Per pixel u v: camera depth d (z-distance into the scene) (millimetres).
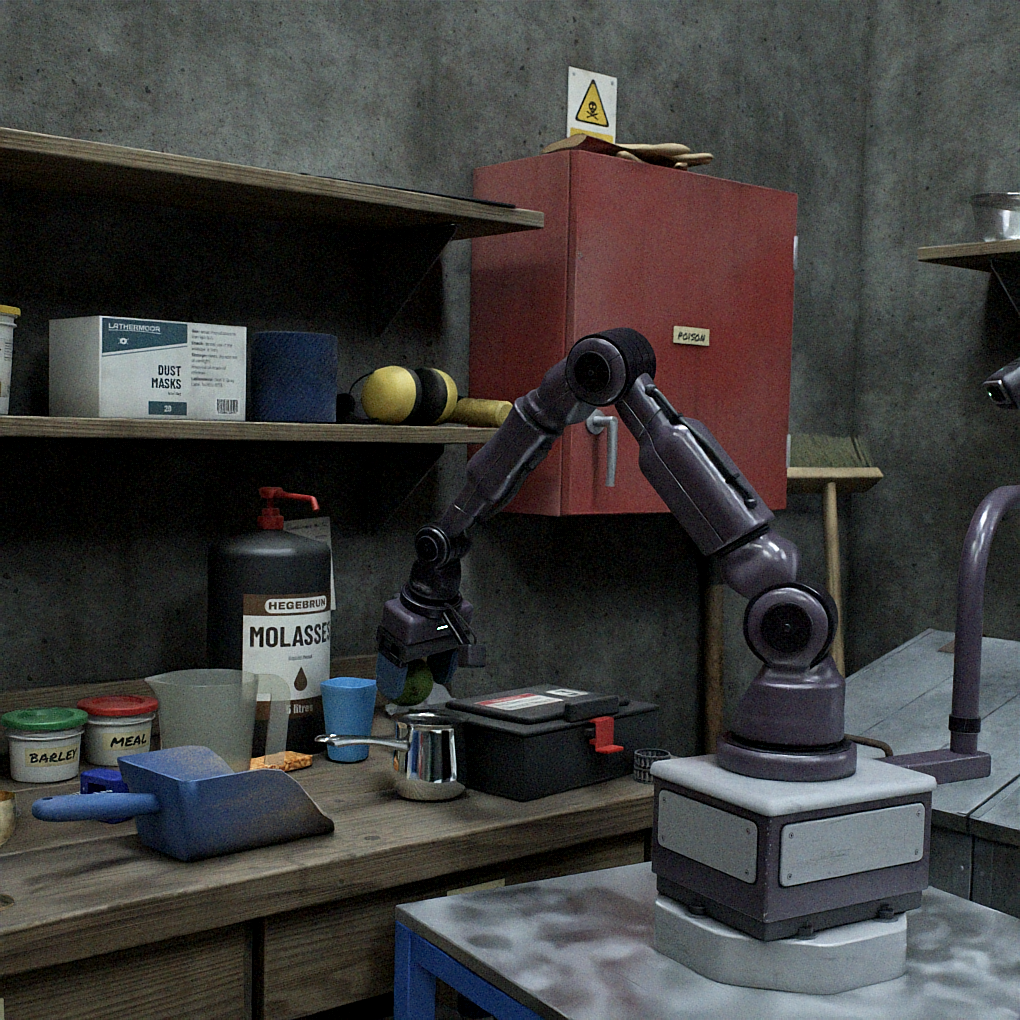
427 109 2166
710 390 2261
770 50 2665
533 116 2303
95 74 1826
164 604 1936
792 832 1230
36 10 1772
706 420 2260
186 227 1922
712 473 1323
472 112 2222
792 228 2365
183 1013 1340
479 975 1310
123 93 1852
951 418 2736
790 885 1233
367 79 2093
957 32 2708
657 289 2169
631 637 2525
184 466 1942
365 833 1477
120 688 1877
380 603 2168
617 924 1405
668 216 2174
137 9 1857
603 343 1346
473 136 2226
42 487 1816
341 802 1597
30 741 1640
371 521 2142
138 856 1380
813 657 1299
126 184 1724
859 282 2885
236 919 1322
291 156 2019
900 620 2833
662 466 1343
